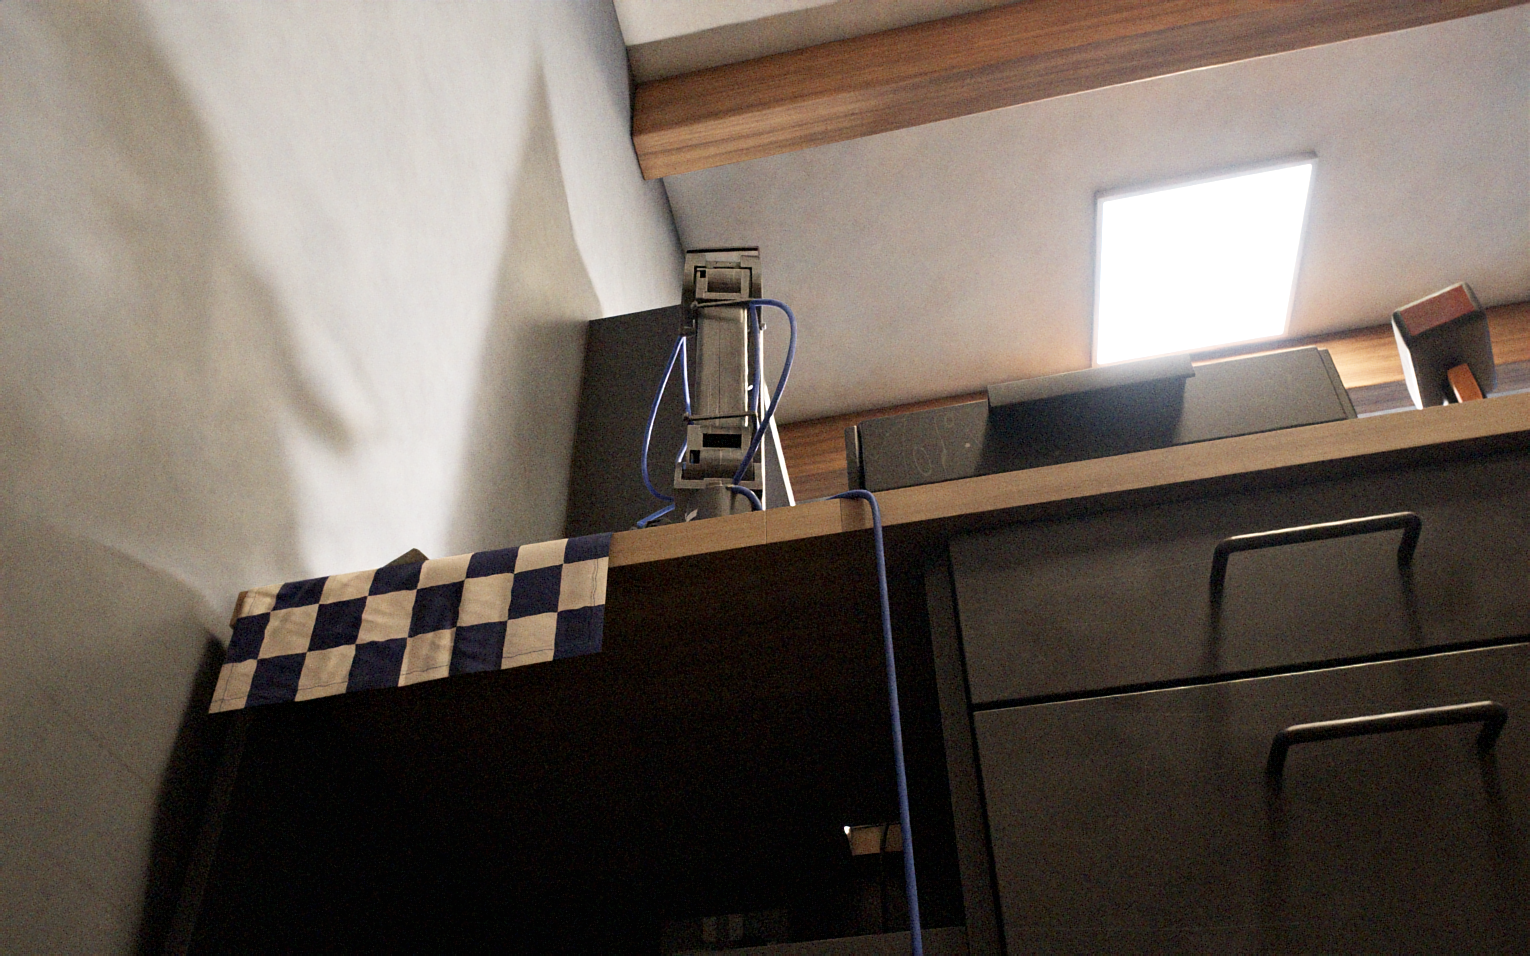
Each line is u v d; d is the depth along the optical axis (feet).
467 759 3.660
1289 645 2.531
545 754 3.649
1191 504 2.799
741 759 3.694
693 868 4.234
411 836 3.862
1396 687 2.425
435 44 5.338
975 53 8.988
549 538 6.055
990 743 2.532
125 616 2.838
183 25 3.377
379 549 4.187
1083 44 8.787
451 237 5.236
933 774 3.779
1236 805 2.346
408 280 4.720
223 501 3.296
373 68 4.641
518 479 5.701
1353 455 2.743
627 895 4.383
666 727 3.551
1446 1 8.582
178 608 3.042
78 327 2.795
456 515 4.902
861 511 2.937
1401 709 2.395
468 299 5.345
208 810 2.917
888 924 3.929
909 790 3.852
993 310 11.529
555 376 6.502
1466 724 2.349
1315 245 11.041
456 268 5.248
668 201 10.527
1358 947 2.143
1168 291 11.285
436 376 4.876
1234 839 2.307
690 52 9.562
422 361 4.755
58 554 2.642
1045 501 2.842
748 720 3.531
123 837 2.737
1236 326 11.612
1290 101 9.966
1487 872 2.176
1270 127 10.142
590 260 7.565
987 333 11.738
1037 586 2.747
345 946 3.378
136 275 3.034
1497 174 10.510
